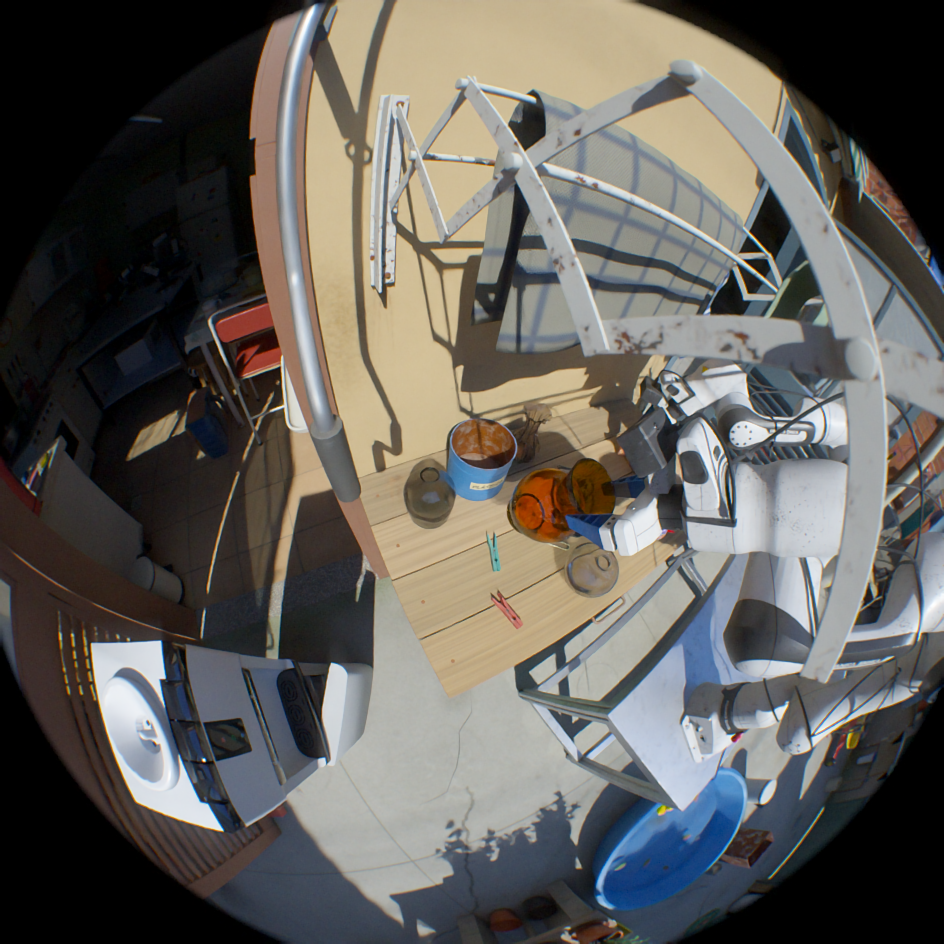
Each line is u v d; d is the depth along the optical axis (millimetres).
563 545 647
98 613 356
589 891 434
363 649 1125
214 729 236
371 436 590
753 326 58
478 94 79
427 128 188
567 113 101
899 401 435
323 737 571
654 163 144
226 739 245
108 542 681
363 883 418
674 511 272
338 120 139
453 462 604
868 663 77
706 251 250
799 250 680
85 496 565
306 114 114
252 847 287
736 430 490
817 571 168
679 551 1612
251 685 409
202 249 1747
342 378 449
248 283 1178
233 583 1134
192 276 1902
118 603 494
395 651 1146
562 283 114
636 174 150
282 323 316
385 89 122
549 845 674
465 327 483
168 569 1020
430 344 481
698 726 446
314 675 885
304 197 205
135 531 929
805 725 177
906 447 994
